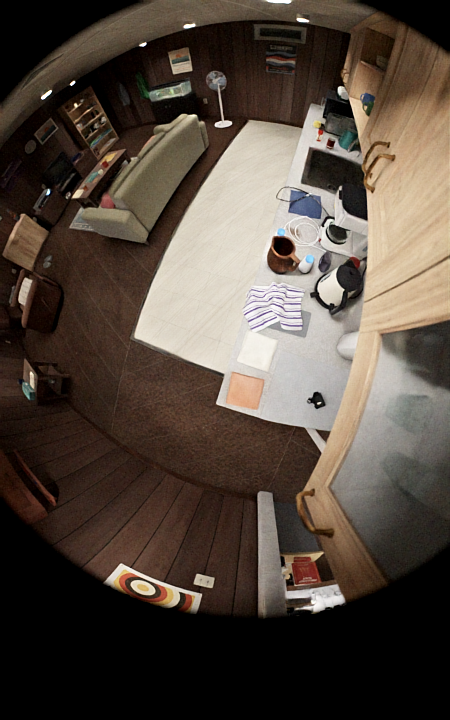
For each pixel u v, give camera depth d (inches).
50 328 67.87
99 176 75.44
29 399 37.80
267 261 35.42
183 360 68.21
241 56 53.37
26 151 38.10
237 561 17.46
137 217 64.67
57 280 79.31
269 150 95.55
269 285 36.93
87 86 45.83
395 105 8.93
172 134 60.64
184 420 62.56
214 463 57.82
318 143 48.79
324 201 41.89
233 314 72.12
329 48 34.12
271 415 30.98
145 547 13.98
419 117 6.03
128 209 58.79
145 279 76.66
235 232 80.64
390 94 9.06
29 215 70.37
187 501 41.25
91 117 75.88
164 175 68.57
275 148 96.13
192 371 67.29
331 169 52.31
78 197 72.58
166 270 77.30
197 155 84.99
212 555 18.60
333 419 30.20
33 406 38.33
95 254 81.53
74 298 75.91
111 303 74.53
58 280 79.26
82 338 70.74
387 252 13.05
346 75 30.55
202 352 68.96
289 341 34.30
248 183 88.02
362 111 25.12
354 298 35.87
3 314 38.66
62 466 25.11
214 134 102.76
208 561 15.78
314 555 19.83
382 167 14.07
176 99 81.18
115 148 110.25
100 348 69.59
